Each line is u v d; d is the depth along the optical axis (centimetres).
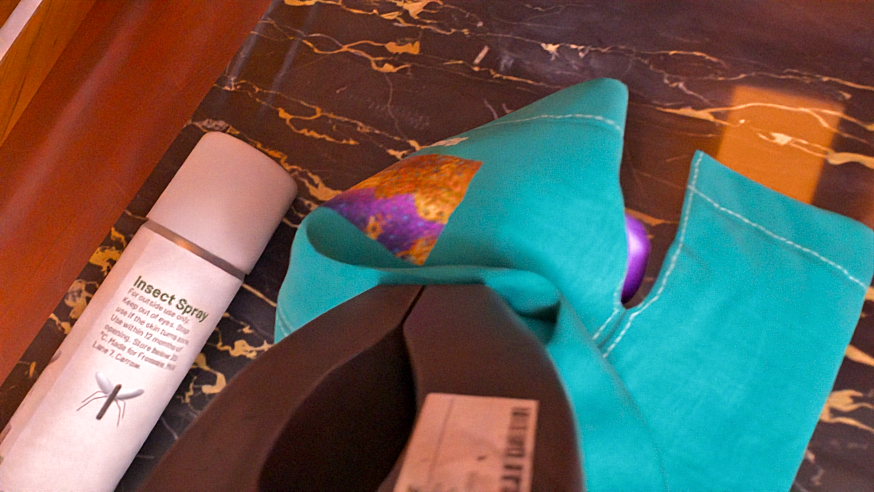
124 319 23.0
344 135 30.0
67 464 21.9
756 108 24.3
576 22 28.7
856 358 19.7
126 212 32.3
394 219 15.1
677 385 17.5
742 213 19.2
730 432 17.5
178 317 23.7
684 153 24.4
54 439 21.9
